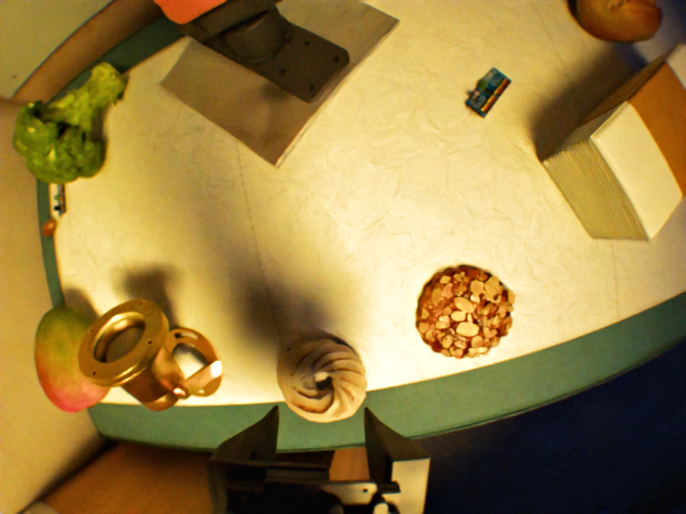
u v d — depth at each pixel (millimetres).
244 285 319
